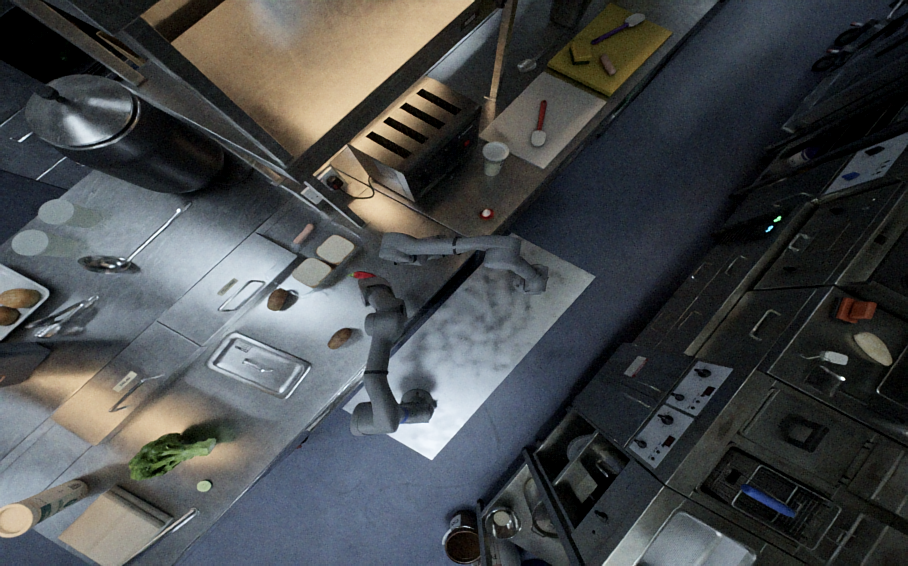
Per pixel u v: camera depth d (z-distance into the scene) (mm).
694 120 2043
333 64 573
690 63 2105
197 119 552
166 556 829
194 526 841
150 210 967
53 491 795
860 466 893
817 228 1214
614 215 1937
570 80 1059
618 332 1831
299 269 894
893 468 815
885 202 1053
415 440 866
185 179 876
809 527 867
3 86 1227
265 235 962
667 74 2090
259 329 920
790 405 903
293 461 1697
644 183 1972
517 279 920
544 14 1096
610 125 1944
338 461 1701
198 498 851
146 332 880
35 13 423
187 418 880
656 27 1070
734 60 2115
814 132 1705
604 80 1036
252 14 585
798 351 939
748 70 2105
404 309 623
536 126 1019
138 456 751
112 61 512
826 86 1751
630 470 1011
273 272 911
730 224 1715
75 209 963
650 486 909
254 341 908
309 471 1691
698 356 1205
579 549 941
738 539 860
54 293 924
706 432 900
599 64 1045
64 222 956
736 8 2176
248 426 880
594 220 1930
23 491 846
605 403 1387
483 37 1078
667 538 945
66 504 799
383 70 573
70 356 899
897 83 1399
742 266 1410
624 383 1387
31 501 752
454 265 958
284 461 1696
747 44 2135
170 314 888
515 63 1065
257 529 1645
